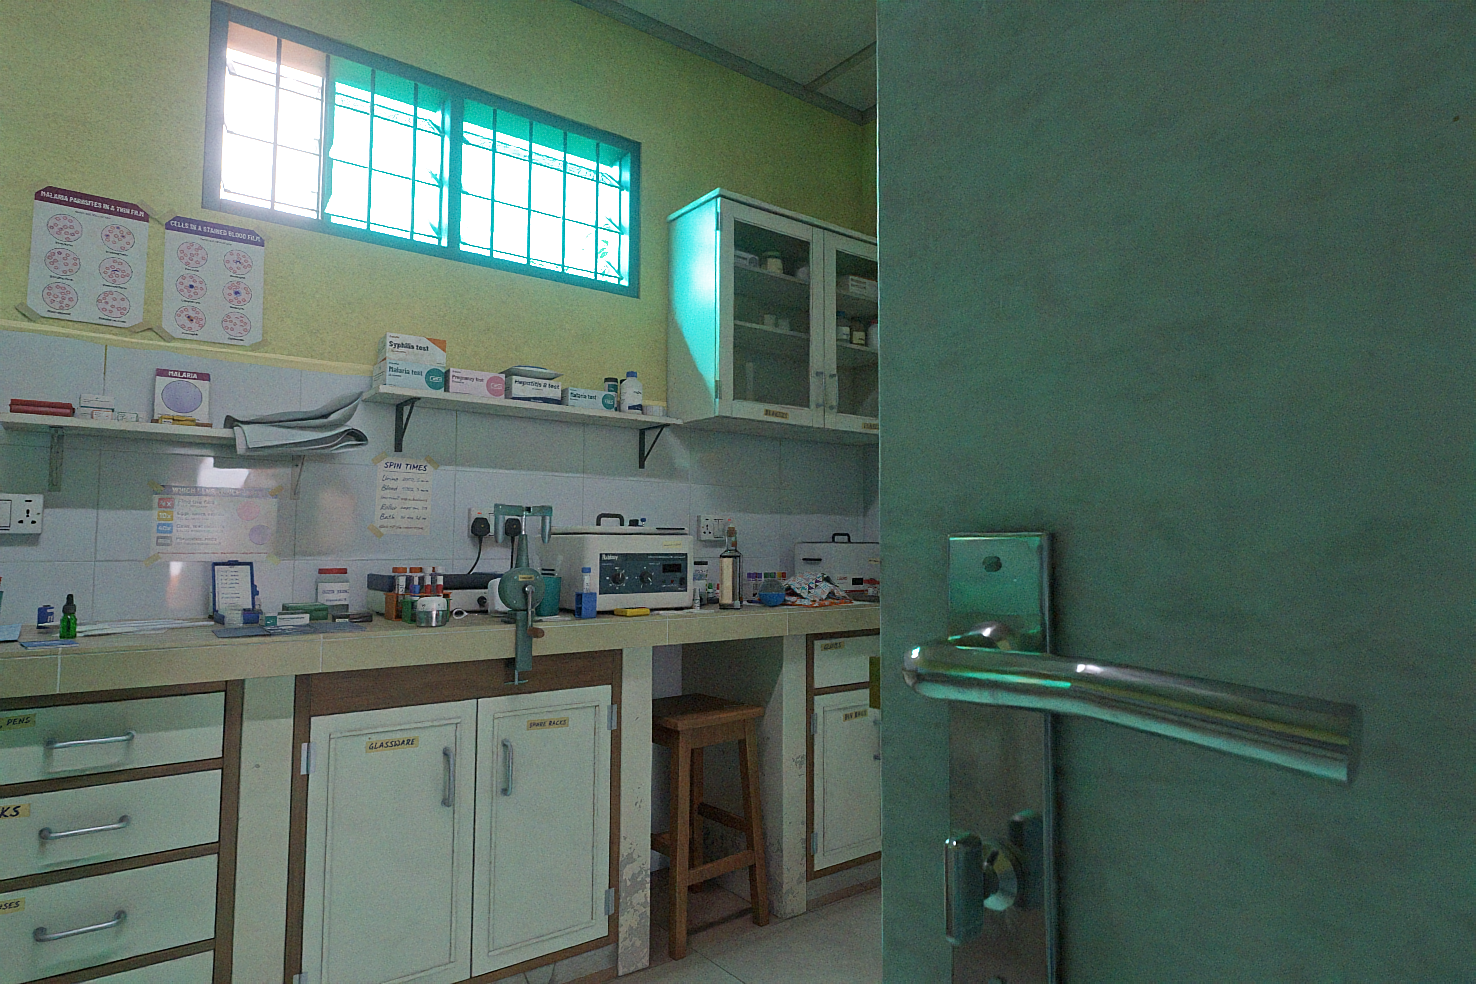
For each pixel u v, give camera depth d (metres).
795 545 3.107
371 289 2.329
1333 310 0.235
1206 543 0.258
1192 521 0.261
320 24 2.280
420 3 2.449
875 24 2.931
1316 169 0.240
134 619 1.958
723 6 2.837
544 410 2.427
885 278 0.358
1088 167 0.292
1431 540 0.217
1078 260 0.293
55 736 1.458
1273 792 0.241
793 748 2.463
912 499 0.342
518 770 1.957
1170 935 0.260
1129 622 0.274
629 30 2.881
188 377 2.016
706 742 2.311
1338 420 0.233
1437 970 0.212
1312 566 0.237
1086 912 0.281
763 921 2.374
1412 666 0.219
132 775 1.521
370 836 1.757
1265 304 0.248
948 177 0.336
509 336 2.565
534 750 1.983
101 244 1.964
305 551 2.188
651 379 2.867
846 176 3.488
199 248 2.082
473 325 2.499
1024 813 0.291
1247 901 0.245
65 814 1.461
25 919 1.423
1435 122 0.220
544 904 1.980
